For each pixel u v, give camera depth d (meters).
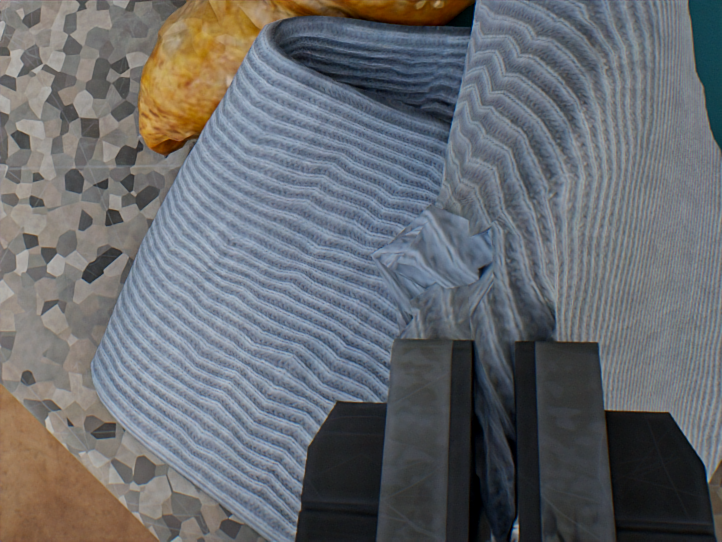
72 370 0.244
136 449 0.236
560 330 0.118
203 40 0.217
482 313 0.112
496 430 0.104
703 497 0.096
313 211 0.212
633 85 0.134
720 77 0.214
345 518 0.101
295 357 0.221
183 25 0.222
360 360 0.218
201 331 0.222
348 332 0.219
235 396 0.223
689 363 0.182
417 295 0.122
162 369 0.225
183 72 0.218
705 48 0.216
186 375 0.224
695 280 0.179
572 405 0.101
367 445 0.107
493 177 0.125
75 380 0.244
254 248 0.215
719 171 0.188
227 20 0.217
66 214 0.253
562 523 0.092
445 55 0.215
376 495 0.103
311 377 0.220
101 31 0.261
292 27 0.206
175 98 0.219
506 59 0.142
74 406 0.242
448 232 0.120
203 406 0.224
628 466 0.100
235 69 0.216
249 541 0.225
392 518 0.096
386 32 0.211
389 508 0.097
